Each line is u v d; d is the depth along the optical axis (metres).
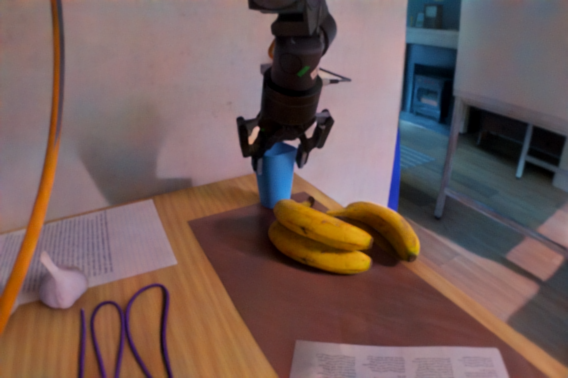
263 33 0.655
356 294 0.388
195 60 0.614
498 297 1.335
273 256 0.459
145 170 0.651
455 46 3.366
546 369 0.261
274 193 0.552
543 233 1.756
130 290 0.395
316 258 0.416
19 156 0.520
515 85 1.323
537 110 1.257
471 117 3.511
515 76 1.311
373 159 0.939
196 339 0.332
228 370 0.298
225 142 0.711
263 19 0.642
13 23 0.434
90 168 0.596
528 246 1.655
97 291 0.389
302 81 0.385
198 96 0.646
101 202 0.631
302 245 0.427
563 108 1.145
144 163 0.645
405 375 0.280
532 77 1.238
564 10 1.011
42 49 0.476
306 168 0.839
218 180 0.738
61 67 0.149
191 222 0.539
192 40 0.596
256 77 0.686
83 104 0.547
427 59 3.834
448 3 3.349
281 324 0.351
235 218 0.549
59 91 0.149
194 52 0.607
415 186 2.372
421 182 2.431
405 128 3.703
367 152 0.917
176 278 0.419
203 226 0.528
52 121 0.146
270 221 0.540
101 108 0.566
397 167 1.667
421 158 2.858
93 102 0.555
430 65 3.819
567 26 1.024
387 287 0.396
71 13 0.477
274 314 0.364
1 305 0.103
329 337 0.333
